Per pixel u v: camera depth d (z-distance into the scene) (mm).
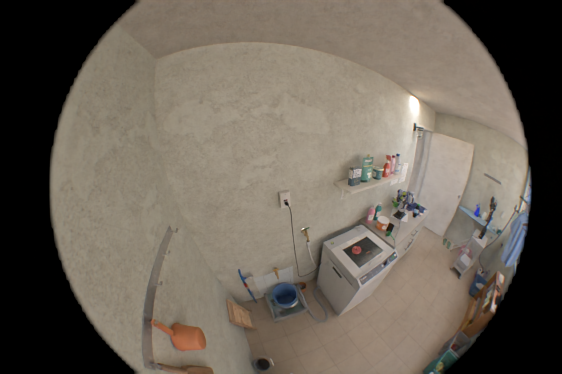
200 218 868
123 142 284
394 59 590
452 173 1590
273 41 583
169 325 249
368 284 925
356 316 1165
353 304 1143
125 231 260
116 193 246
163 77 450
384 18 230
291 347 910
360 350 741
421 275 1374
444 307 697
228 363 384
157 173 568
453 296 736
